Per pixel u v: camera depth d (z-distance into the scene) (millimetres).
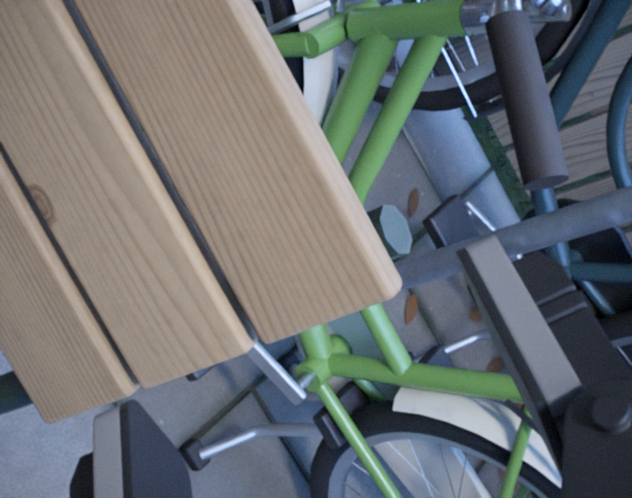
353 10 927
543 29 1303
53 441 1173
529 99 618
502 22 632
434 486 1259
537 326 131
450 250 1320
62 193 415
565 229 1180
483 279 142
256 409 1395
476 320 1778
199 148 374
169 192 397
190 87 365
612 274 1427
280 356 1451
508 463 1053
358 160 1005
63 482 1168
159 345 423
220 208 380
